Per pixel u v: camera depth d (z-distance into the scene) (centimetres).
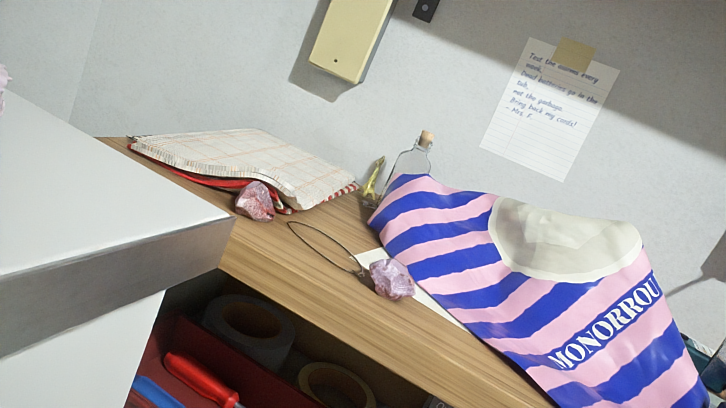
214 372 57.9
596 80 57.3
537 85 59.2
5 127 25.2
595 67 57.1
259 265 34.7
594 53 57.0
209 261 26.8
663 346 37.8
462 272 43.3
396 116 64.5
